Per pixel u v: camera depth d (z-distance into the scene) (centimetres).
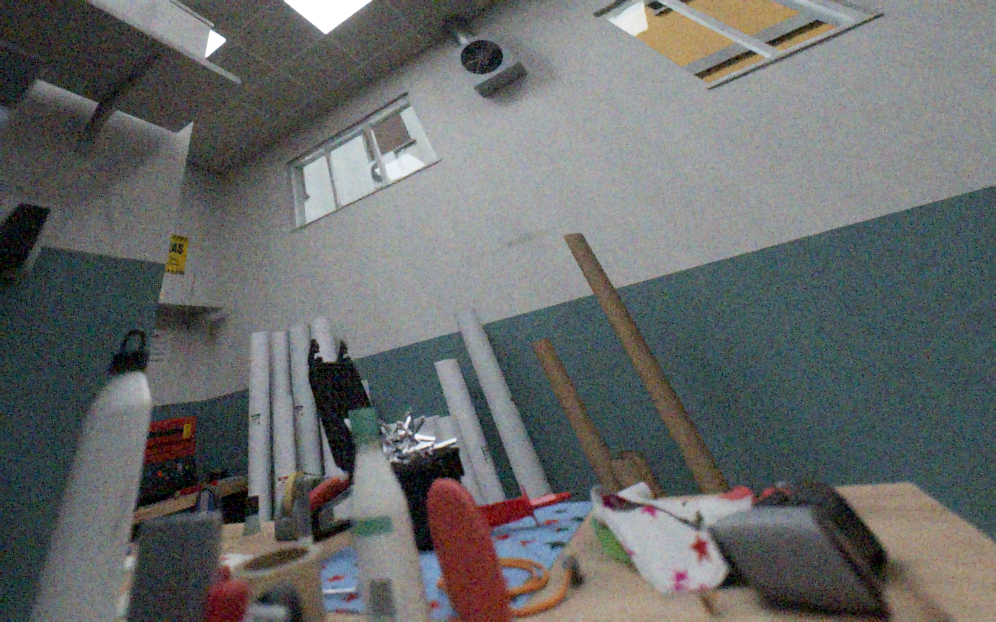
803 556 25.0
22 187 49.1
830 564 24.2
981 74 117.6
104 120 59.7
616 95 184.1
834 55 141.6
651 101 172.8
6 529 32.0
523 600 31.6
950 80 120.8
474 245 189.0
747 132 145.6
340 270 233.1
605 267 151.2
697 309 129.2
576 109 193.0
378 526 29.4
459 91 249.2
